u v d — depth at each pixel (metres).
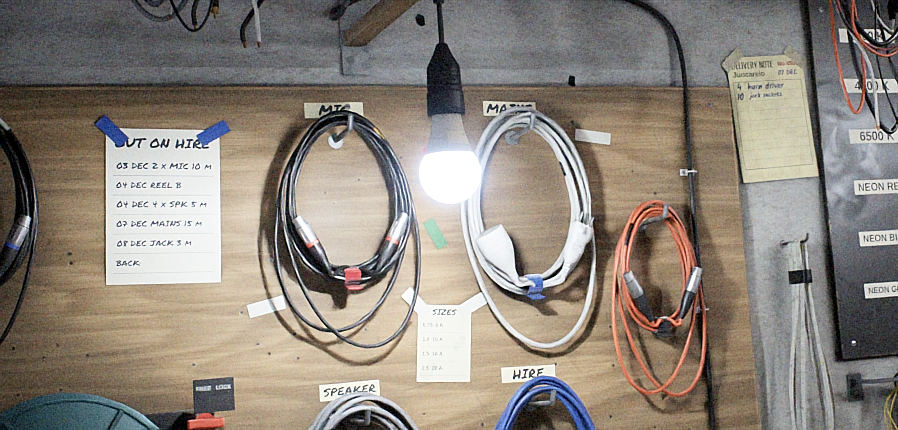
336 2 1.943
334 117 1.858
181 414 1.739
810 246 2.213
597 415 2.004
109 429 1.601
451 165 1.522
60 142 1.751
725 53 2.196
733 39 2.205
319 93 1.897
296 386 1.832
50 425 1.579
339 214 1.886
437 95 1.544
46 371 1.709
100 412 1.602
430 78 1.554
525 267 1.987
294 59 1.907
